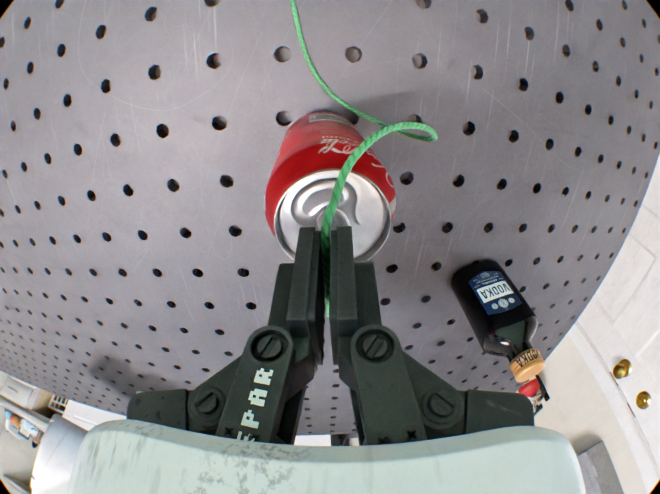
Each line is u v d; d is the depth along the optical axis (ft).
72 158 0.626
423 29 0.534
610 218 0.903
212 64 0.587
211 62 0.583
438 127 0.689
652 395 1.279
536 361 0.621
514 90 0.618
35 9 0.305
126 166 0.676
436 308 1.110
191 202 0.768
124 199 0.735
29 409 2.821
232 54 0.549
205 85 0.585
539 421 2.926
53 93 0.492
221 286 0.963
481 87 0.619
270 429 0.164
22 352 1.315
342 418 1.739
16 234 0.739
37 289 0.926
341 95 0.633
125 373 1.346
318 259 0.282
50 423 0.768
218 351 1.194
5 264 0.819
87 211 0.739
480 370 1.519
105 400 1.652
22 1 0.261
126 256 0.859
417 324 1.191
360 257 0.440
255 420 0.169
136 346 1.179
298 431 1.869
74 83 0.498
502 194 0.817
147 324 1.074
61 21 0.371
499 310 0.780
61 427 0.809
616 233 0.962
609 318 2.113
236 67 0.570
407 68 0.596
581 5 0.414
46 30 0.367
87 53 0.459
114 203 0.738
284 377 0.195
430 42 0.554
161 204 0.761
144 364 1.273
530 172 0.771
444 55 0.573
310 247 0.290
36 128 0.535
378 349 0.211
